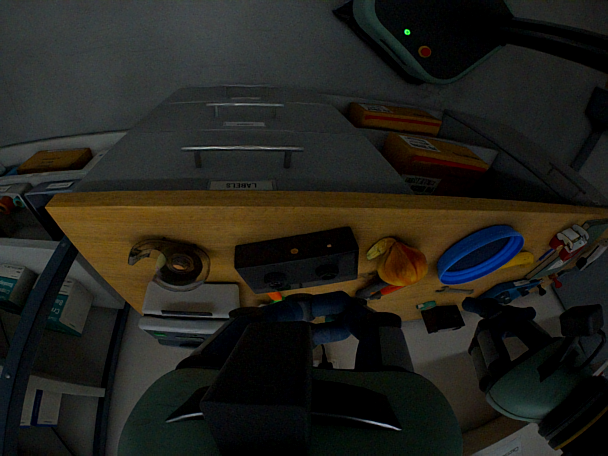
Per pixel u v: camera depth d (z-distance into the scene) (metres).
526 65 0.671
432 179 0.607
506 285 0.526
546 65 0.624
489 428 0.314
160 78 0.898
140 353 0.634
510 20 0.376
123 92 0.931
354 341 0.681
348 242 0.292
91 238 0.330
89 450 0.354
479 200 0.311
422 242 0.347
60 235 0.831
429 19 0.483
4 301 0.438
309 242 0.309
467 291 0.534
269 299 0.488
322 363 0.580
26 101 0.882
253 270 0.309
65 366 0.558
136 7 0.634
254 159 0.406
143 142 0.462
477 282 0.506
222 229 0.314
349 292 0.476
